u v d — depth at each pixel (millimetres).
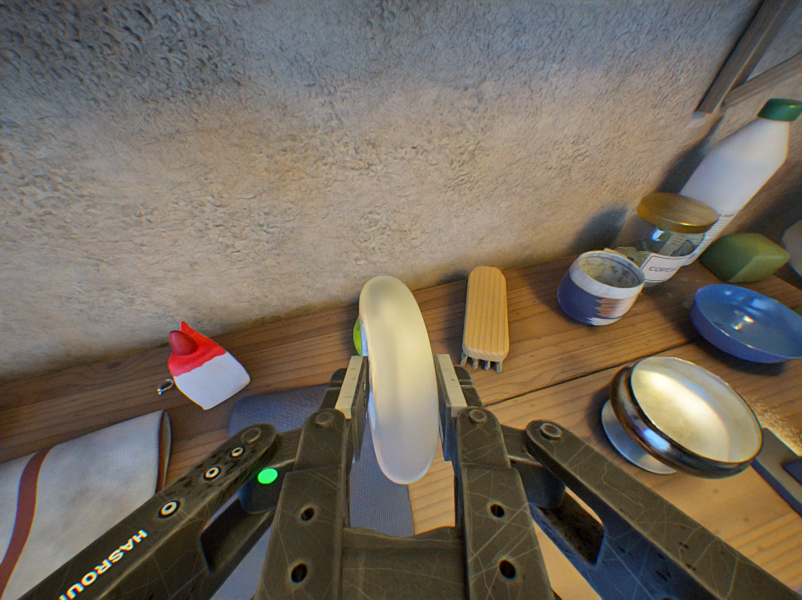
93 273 350
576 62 317
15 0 192
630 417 267
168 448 326
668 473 289
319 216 376
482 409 86
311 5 232
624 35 311
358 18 245
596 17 292
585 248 585
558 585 241
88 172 269
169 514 56
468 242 493
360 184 350
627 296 365
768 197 630
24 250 303
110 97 238
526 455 75
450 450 91
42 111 233
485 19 269
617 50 320
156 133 263
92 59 220
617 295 365
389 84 285
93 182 275
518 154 378
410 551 51
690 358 384
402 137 325
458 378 111
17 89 221
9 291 341
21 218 280
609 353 395
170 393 378
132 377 397
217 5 219
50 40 208
